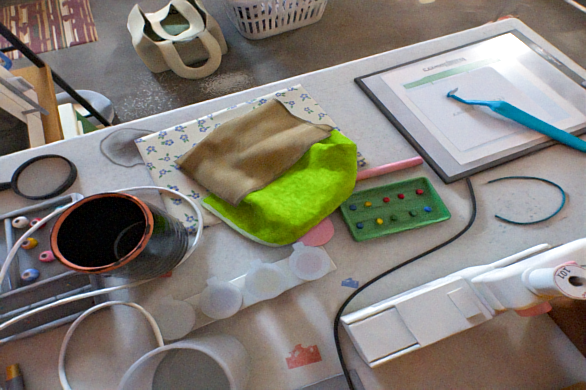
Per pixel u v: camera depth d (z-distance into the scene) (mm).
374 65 404
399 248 295
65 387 249
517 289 213
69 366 259
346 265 289
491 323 264
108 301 280
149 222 222
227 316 273
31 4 1667
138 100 1343
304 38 1488
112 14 1614
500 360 252
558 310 251
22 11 1642
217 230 309
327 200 290
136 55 1470
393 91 373
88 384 253
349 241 300
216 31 1331
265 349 260
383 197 316
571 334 250
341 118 367
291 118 359
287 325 268
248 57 1441
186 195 326
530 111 353
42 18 1610
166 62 1256
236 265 293
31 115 705
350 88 387
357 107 373
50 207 320
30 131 671
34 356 263
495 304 227
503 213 308
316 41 1476
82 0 1669
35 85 810
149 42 1219
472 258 289
